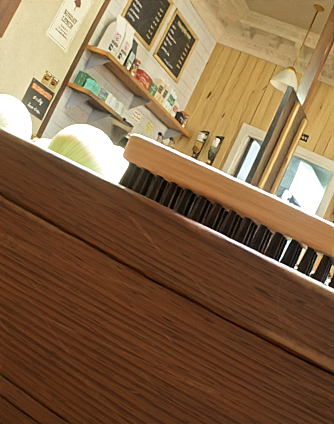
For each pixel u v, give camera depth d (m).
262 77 6.447
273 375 0.504
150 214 0.555
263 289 0.511
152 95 5.713
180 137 6.621
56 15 4.466
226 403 0.512
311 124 6.184
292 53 6.335
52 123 4.931
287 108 4.303
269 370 0.506
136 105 5.740
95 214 0.573
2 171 0.616
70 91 4.965
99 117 5.286
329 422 0.482
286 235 0.544
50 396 0.565
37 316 0.584
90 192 0.579
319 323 0.490
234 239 0.559
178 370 0.531
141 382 0.539
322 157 6.070
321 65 4.790
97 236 0.568
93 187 0.579
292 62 6.327
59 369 0.567
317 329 0.490
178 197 0.599
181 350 0.533
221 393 0.515
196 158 6.508
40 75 4.589
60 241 0.591
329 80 6.184
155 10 5.494
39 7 4.286
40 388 0.569
